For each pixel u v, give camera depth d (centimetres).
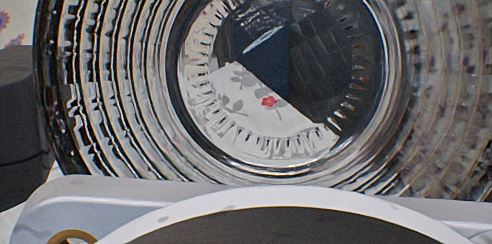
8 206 17.6
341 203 9.2
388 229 9.0
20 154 17.5
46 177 18.4
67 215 10.2
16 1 72.1
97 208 10.2
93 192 10.2
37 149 17.9
